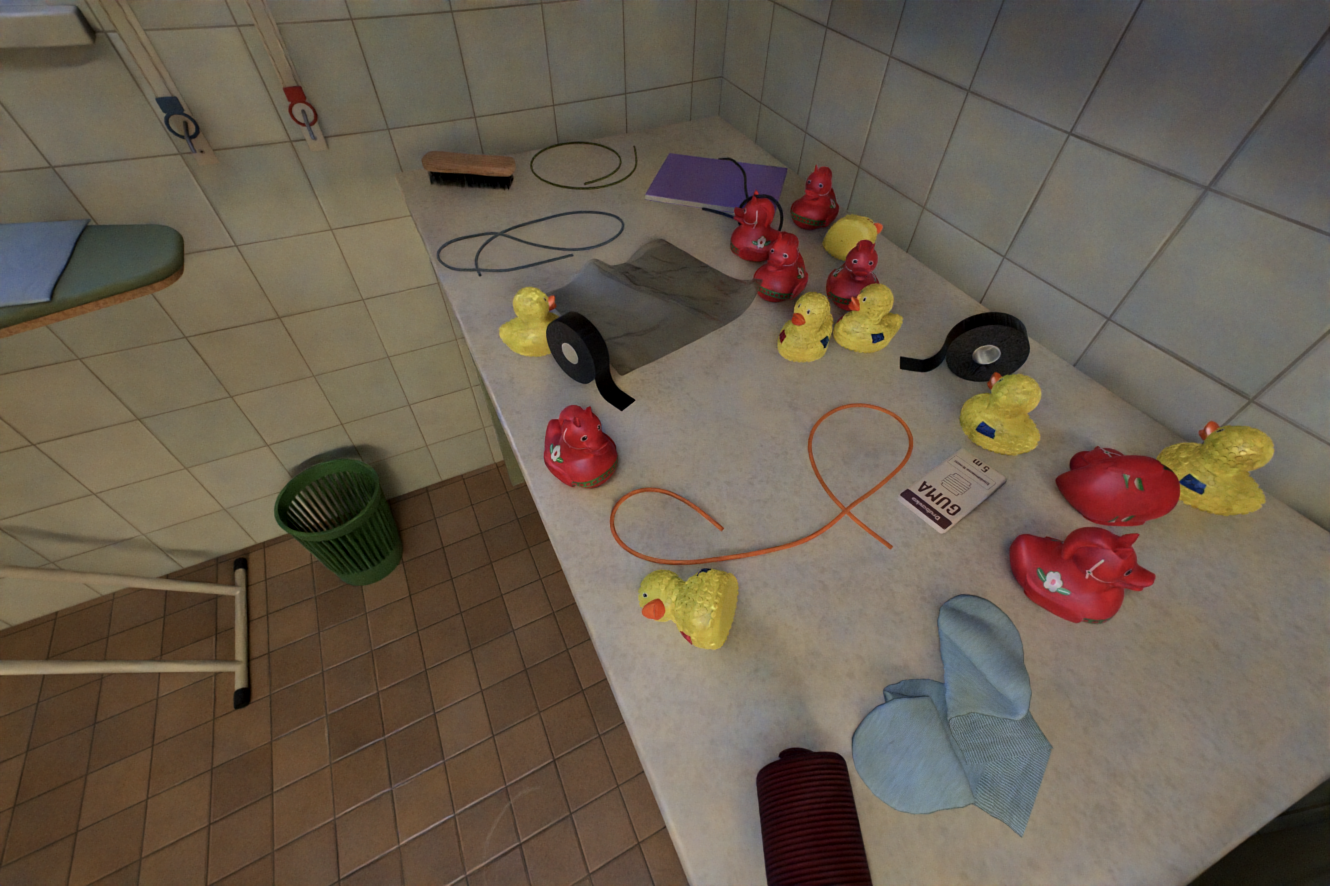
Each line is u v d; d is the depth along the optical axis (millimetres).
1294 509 644
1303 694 506
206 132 975
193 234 1056
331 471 1419
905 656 514
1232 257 620
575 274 893
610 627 525
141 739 1268
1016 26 731
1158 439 685
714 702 485
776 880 376
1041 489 635
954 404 718
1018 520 609
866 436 682
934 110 854
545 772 1222
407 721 1284
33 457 1195
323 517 1604
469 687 1329
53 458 1211
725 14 1204
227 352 1210
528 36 1075
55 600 1428
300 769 1228
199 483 1379
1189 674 512
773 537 589
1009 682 484
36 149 914
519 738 1262
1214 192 617
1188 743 478
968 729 473
